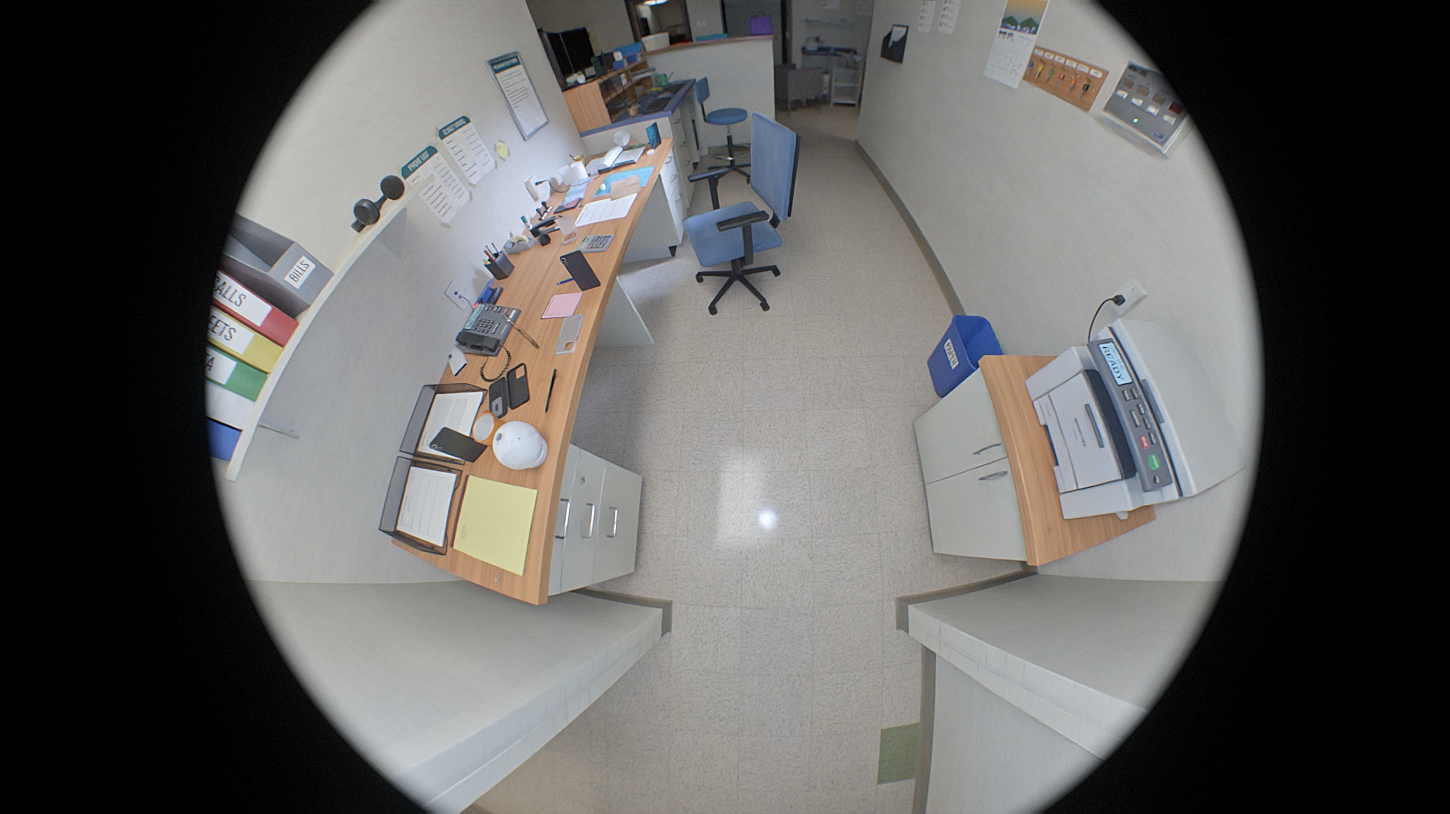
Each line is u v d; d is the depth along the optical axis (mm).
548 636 583
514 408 741
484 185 949
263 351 203
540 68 1054
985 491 729
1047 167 718
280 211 246
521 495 624
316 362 405
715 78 2184
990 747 374
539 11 2340
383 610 378
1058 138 616
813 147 2886
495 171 990
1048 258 843
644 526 1255
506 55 796
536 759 695
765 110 2488
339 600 311
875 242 1975
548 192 1396
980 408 779
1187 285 321
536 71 1034
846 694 835
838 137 3037
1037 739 267
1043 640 381
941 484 988
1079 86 429
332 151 326
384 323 617
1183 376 283
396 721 142
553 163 1388
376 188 499
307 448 370
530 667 413
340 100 284
